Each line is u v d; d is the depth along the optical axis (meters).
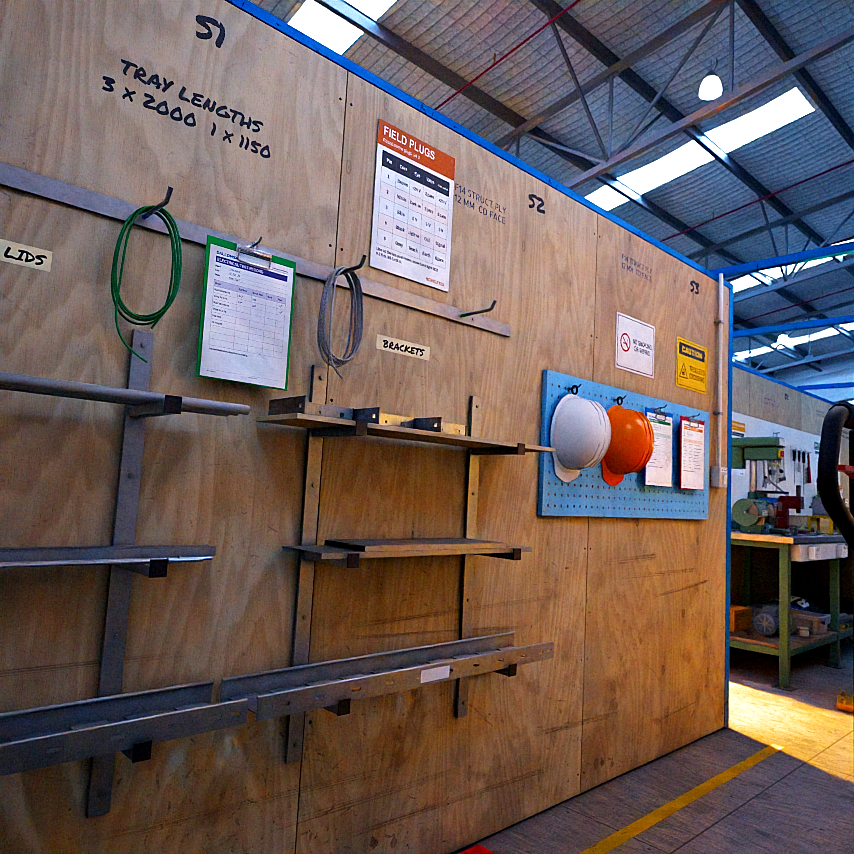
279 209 1.647
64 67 1.325
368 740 1.780
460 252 2.082
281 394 1.634
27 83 1.279
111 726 1.172
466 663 1.779
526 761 2.219
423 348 1.958
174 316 1.459
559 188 2.448
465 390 2.077
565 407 2.324
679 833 2.187
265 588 1.588
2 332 1.238
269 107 1.637
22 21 1.277
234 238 1.554
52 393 1.238
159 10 1.458
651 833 2.178
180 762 1.437
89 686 1.320
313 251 1.711
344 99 1.794
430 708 1.935
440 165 2.026
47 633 1.273
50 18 1.310
